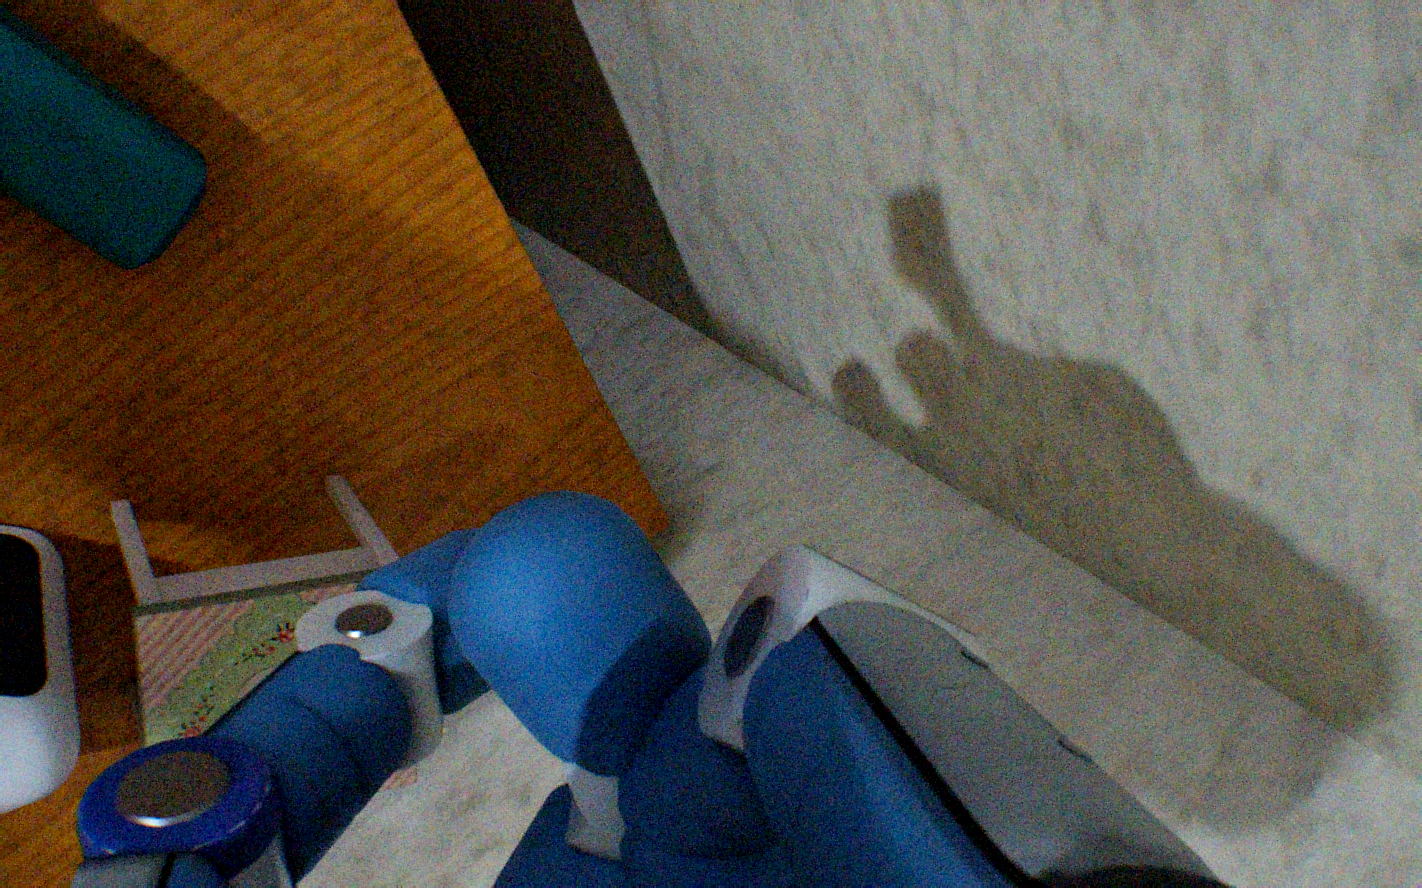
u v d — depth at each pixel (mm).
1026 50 241
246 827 92
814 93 324
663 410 511
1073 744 59
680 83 391
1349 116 183
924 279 341
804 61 317
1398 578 243
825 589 84
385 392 334
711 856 101
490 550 99
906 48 275
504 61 528
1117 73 223
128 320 281
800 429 472
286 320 307
